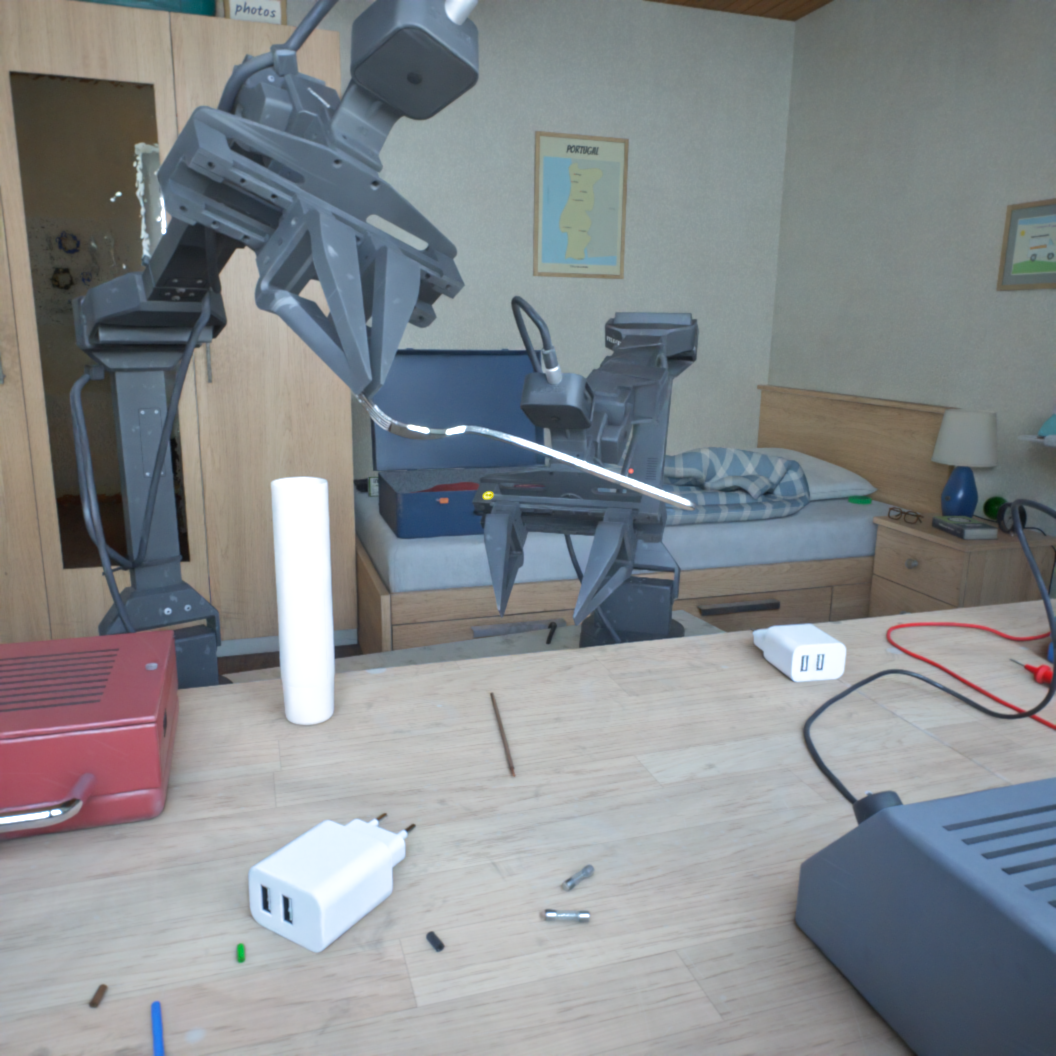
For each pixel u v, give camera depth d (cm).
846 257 366.3
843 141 364.1
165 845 45.2
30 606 280.1
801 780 52.7
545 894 41.8
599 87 370.0
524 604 274.1
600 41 366.0
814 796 51.0
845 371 371.0
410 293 40.8
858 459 359.4
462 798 50.1
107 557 71.0
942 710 62.8
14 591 277.7
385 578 271.5
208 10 271.9
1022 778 53.4
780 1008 35.0
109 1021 33.8
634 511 66.3
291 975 36.4
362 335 37.8
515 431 329.1
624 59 370.7
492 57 354.2
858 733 59.0
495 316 377.9
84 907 40.4
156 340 71.4
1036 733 59.4
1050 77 271.2
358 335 37.6
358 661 114.7
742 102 390.9
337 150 41.1
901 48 330.0
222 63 263.4
